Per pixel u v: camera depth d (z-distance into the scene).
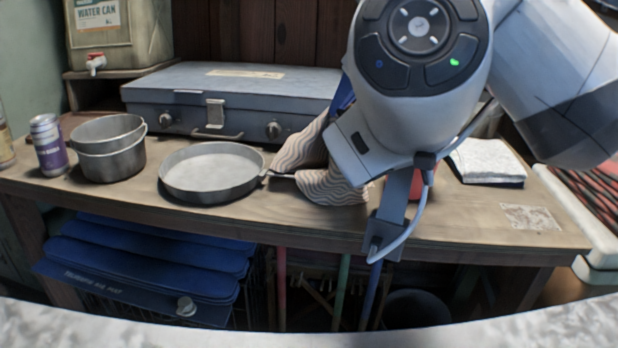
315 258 1.013
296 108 0.682
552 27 0.156
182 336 0.359
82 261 0.751
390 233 0.326
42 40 0.836
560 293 0.580
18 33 0.743
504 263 0.505
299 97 0.672
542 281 0.562
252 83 0.749
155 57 0.901
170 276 0.743
